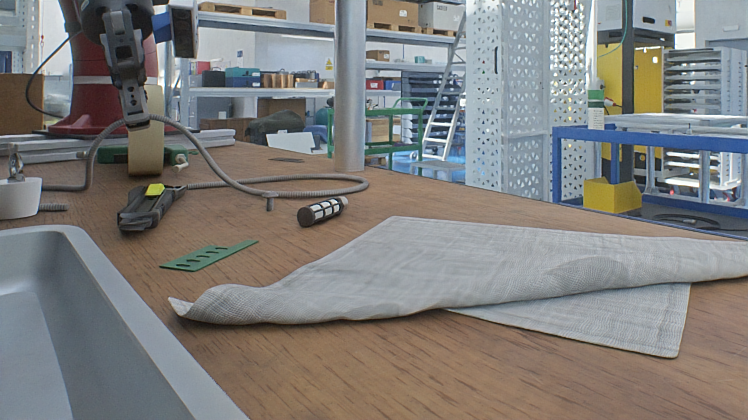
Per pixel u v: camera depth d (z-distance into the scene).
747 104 10.480
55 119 13.944
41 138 0.849
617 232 0.392
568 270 0.263
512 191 3.063
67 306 0.223
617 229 0.401
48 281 0.258
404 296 0.251
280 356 0.204
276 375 0.189
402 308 0.239
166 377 0.131
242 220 0.422
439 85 8.047
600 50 5.060
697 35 11.067
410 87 7.664
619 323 0.232
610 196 2.203
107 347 0.170
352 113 0.677
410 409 0.170
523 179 3.162
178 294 0.265
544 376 0.190
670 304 0.252
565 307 0.251
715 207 2.210
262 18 7.609
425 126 7.800
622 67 4.817
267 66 10.693
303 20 11.208
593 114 2.228
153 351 0.145
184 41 0.585
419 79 7.869
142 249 0.339
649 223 0.419
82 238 0.256
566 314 0.242
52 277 0.259
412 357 0.205
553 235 0.378
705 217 2.133
